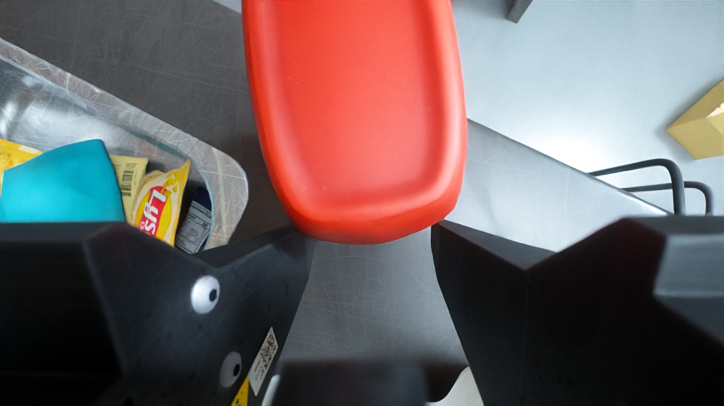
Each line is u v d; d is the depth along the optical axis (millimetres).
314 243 114
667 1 1028
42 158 392
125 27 254
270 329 78
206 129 246
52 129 446
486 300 69
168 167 429
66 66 258
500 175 226
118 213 396
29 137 448
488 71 1072
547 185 223
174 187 326
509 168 225
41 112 448
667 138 1017
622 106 1031
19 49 261
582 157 1038
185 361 51
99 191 402
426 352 227
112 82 254
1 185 394
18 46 262
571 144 1042
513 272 58
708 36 1014
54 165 387
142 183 369
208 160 243
